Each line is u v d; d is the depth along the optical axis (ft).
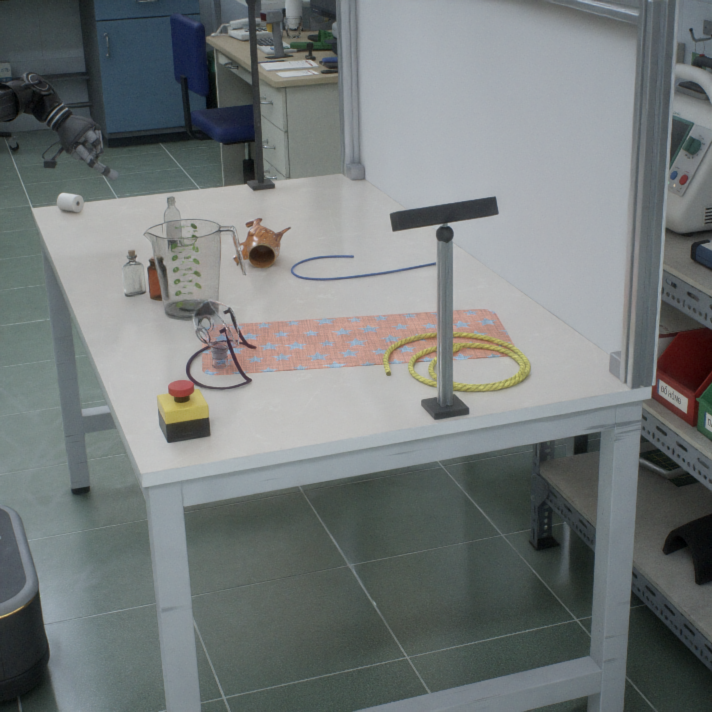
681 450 8.186
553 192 7.988
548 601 9.886
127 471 12.033
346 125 11.292
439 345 6.831
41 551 10.755
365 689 8.954
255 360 7.657
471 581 10.171
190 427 6.698
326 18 20.028
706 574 8.690
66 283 9.036
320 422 6.872
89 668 9.255
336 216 10.357
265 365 7.583
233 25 19.572
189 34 17.711
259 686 9.015
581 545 10.621
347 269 9.153
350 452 6.762
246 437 6.730
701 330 8.564
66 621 9.806
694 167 8.369
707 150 8.337
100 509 11.384
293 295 8.689
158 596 6.735
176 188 21.131
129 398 7.220
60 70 25.188
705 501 9.751
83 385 13.886
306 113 16.675
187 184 21.342
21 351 14.821
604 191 7.383
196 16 23.335
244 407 7.071
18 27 24.668
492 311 8.298
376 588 10.115
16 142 23.807
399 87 10.248
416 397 7.132
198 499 6.575
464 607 9.842
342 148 11.442
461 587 10.096
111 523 11.153
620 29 6.957
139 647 9.475
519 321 8.143
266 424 6.867
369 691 8.932
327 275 9.046
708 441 8.015
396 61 10.227
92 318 8.390
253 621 9.744
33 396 13.655
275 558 10.561
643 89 6.575
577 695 7.864
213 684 9.049
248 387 7.316
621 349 7.189
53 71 25.153
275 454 6.588
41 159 23.189
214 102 24.700
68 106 24.764
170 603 6.735
